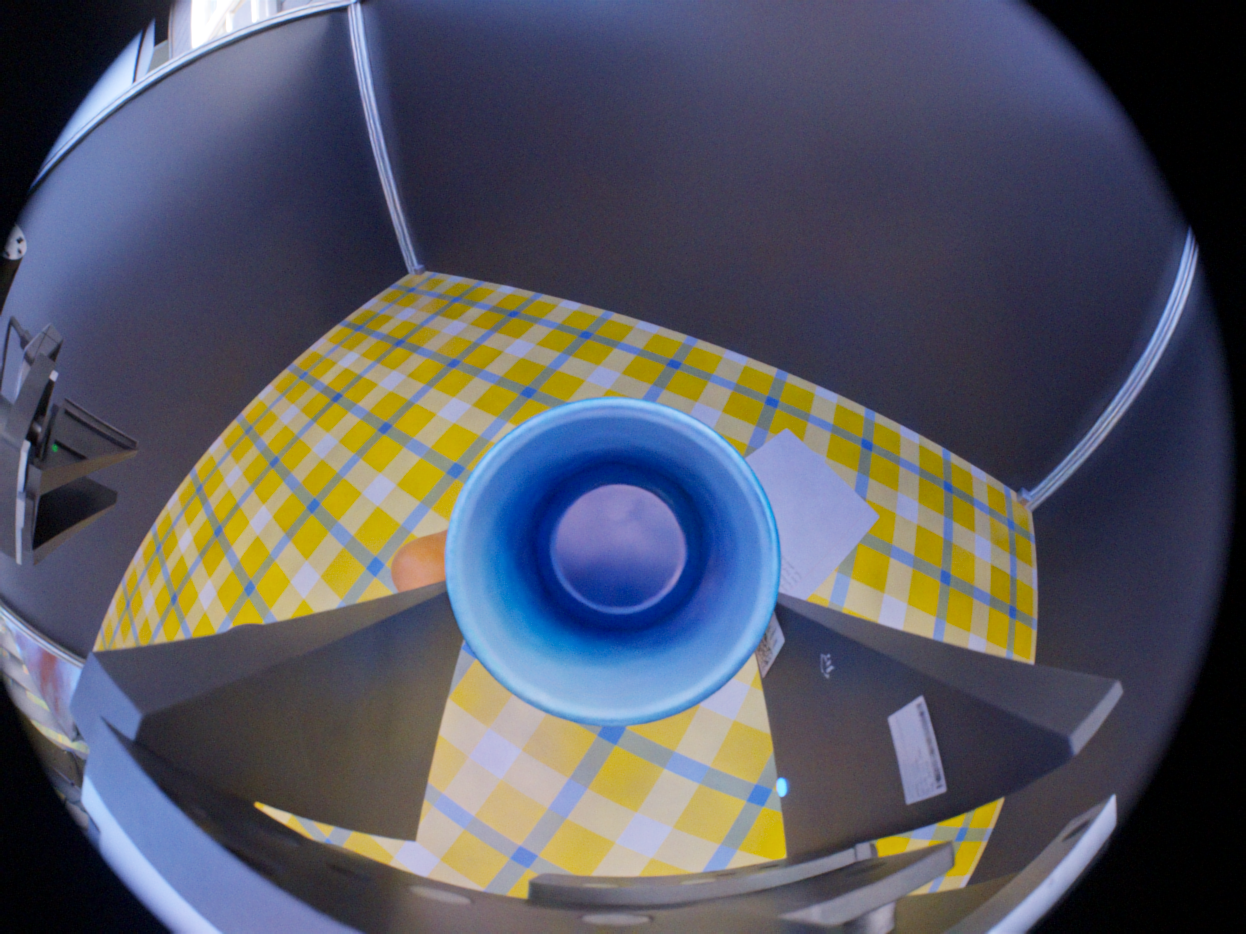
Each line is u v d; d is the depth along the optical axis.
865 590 0.311
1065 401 0.233
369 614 0.062
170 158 0.163
